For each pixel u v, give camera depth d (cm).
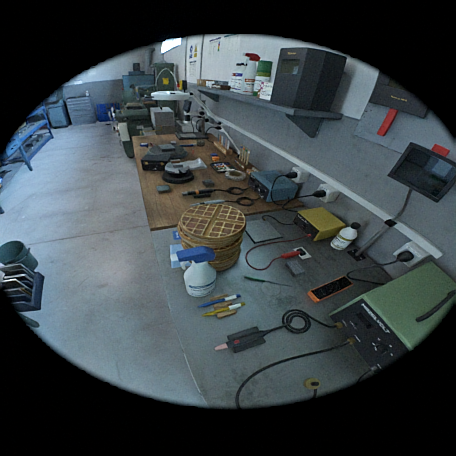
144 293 137.9
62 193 228.5
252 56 85.2
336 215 88.3
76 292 131.9
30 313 112.5
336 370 43.2
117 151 345.1
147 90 269.7
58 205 209.3
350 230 71.6
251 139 136.0
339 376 41.8
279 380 41.3
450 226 49.2
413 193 57.1
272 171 111.8
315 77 56.6
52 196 222.2
